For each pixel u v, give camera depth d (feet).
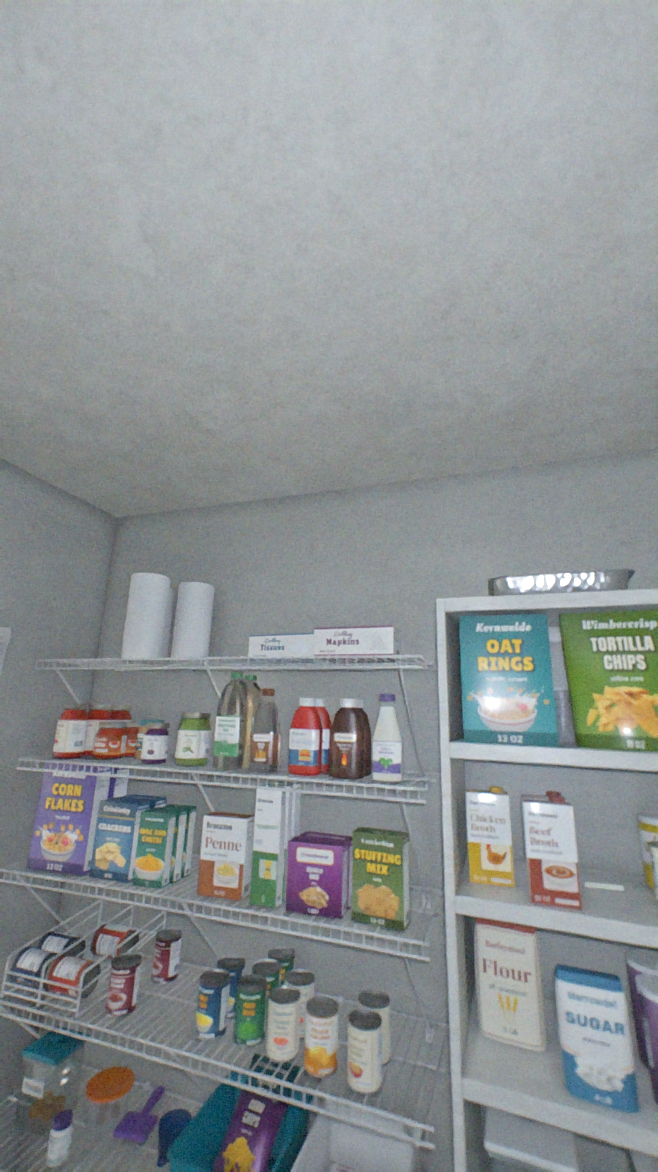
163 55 2.077
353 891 3.832
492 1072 3.228
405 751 4.948
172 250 2.923
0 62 2.126
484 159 2.410
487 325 3.402
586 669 3.686
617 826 4.232
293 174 2.497
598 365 3.758
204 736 4.720
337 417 4.493
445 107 2.215
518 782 4.553
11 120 2.325
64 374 4.038
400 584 5.387
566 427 4.555
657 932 3.025
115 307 3.348
